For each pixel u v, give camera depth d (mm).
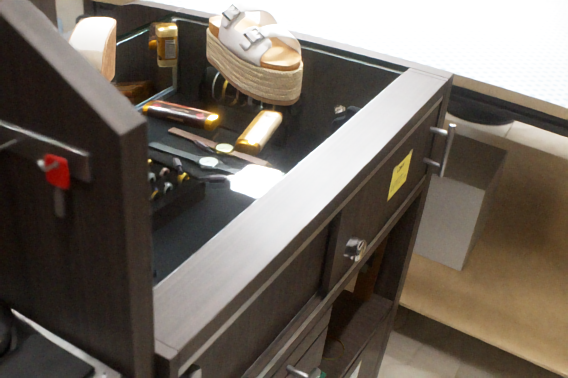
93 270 563
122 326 579
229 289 689
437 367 1827
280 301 858
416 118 996
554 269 1776
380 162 922
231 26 1038
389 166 979
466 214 1692
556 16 1569
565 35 1452
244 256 730
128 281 538
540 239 1888
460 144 1809
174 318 660
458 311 1671
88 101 458
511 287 1729
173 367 629
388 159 961
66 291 610
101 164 483
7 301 700
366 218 980
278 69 982
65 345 645
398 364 1848
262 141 898
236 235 760
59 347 635
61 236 567
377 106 1004
